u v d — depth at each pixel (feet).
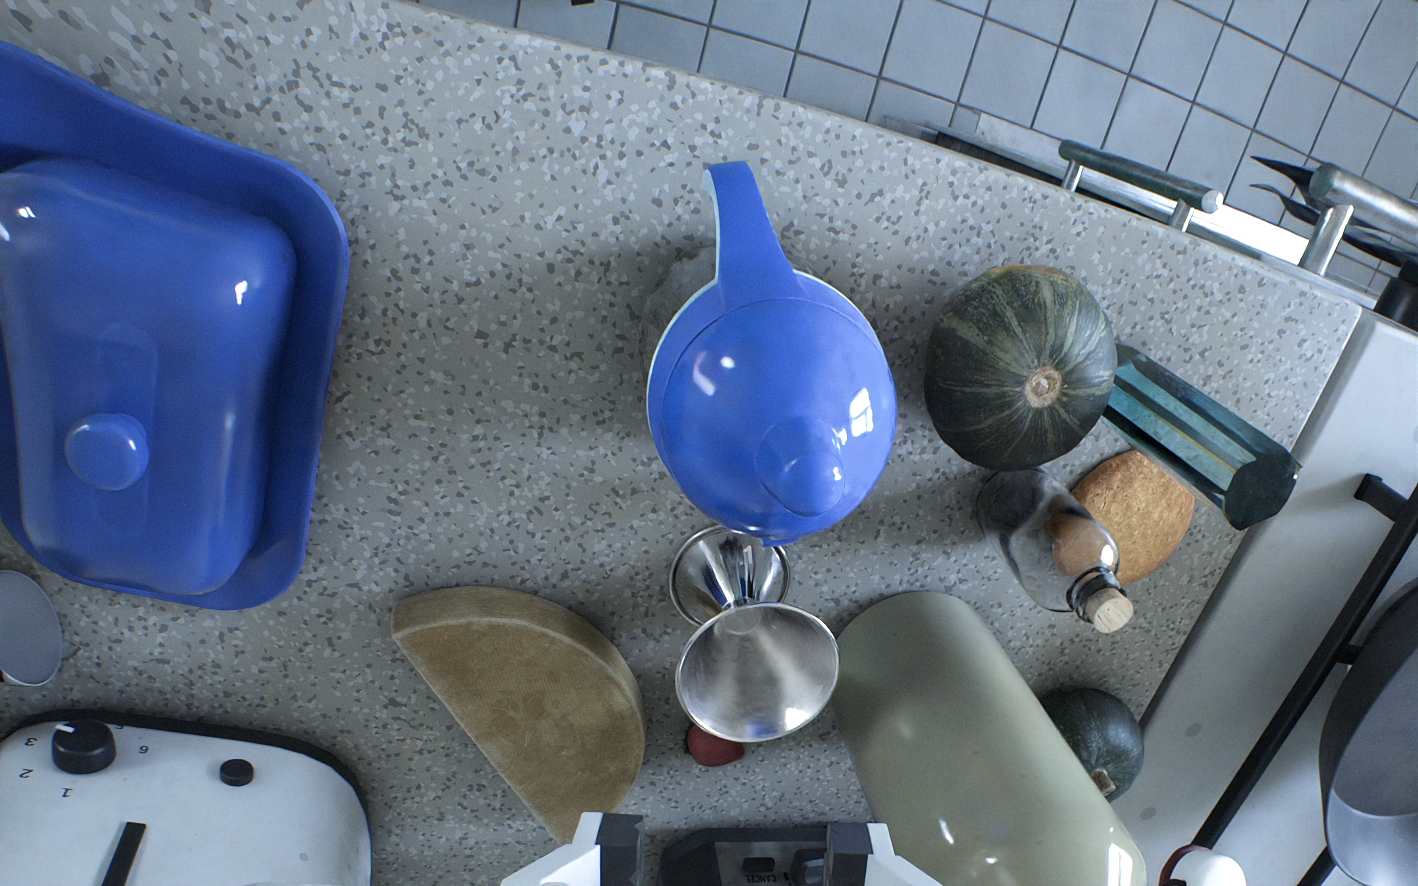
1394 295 1.597
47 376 0.876
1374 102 4.058
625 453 1.257
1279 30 3.792
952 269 1.215
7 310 0.846
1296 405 1.454
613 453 1.253
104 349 0.873
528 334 1.143
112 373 0.887
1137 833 2.020
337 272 1.005
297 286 1.026
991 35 3.601
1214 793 2.000
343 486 1.196
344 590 1.277
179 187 0.939
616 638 1.418
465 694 1.302
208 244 0.875
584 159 1.046
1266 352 1.388
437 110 0.978
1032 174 2.544
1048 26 3.619
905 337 1.253
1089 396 1.153
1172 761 1.909
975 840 1.094
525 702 1.333
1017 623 1.579
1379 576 1.557
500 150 1.019
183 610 1.235
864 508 1.386
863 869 0.738
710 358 0.893
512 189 1.046
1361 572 1.725
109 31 0.885
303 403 1.086
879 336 1.244
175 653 1.267
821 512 0.883
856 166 1.117
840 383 0.902
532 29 3.244
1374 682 1.536
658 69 1.011
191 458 0.959
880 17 3.482
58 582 1.166
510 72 0.974
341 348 1.100
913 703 1.290
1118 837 1.106
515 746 1.372
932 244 1.191
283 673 1.326
